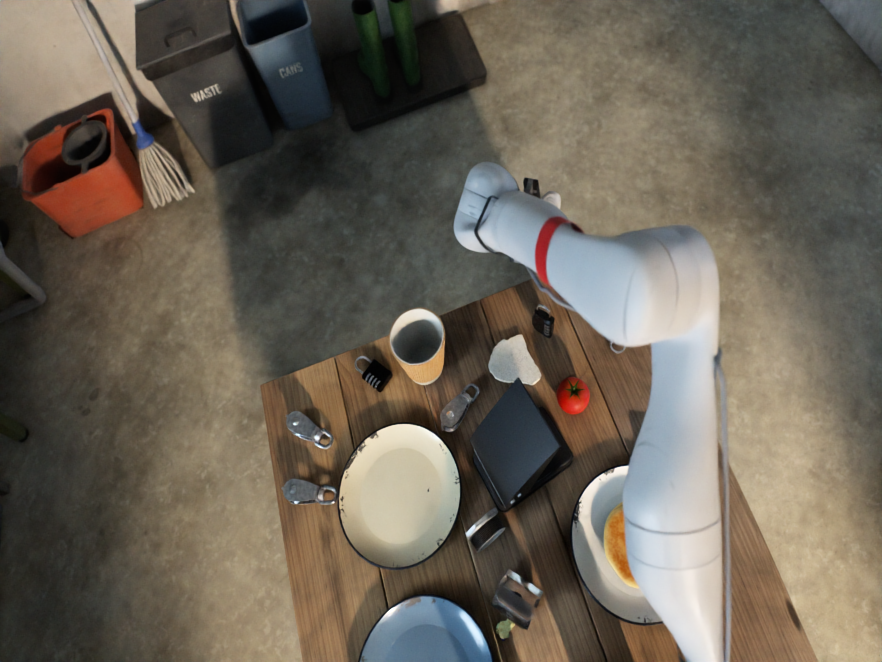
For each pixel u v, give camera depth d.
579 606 0.922
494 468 0.938
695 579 0.530
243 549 1.782
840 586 1.553
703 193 2.122
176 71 2.032
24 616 1.761
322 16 2.457
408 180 2.296
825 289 1.917
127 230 2.348
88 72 2.283
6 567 1.831
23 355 2.161
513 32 2.565
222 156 2.388
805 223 2.026
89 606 1.755
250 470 1.882
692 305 0.510
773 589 0.898
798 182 2.098
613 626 0.905
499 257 2.107
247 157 2.436
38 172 2.263
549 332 1.096
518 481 0.902
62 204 2.198
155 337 2.126
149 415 2.001
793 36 2.395
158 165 2.236
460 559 0.970
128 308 2.192
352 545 0.981
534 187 1.018
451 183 2.267
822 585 1.561
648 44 2.451
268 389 1.136
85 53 2.221
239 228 2.288
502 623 0.909
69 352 2.142
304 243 2.226
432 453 1.040
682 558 0.528
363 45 2.211
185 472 1.903
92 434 1.995
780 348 1.853
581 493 0.974
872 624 1.507
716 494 0.537
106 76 2.324
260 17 2.305
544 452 0.867
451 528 0.974
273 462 1.074
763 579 0.906
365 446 1.052
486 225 0.730
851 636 1.501
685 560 0.528
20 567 1.827
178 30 1.952
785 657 0.856
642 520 0.543
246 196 2.350
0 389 2.111
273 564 1.754
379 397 1.103
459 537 0.984
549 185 2.212
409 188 2.280
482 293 2.054
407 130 2.402
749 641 0.872
